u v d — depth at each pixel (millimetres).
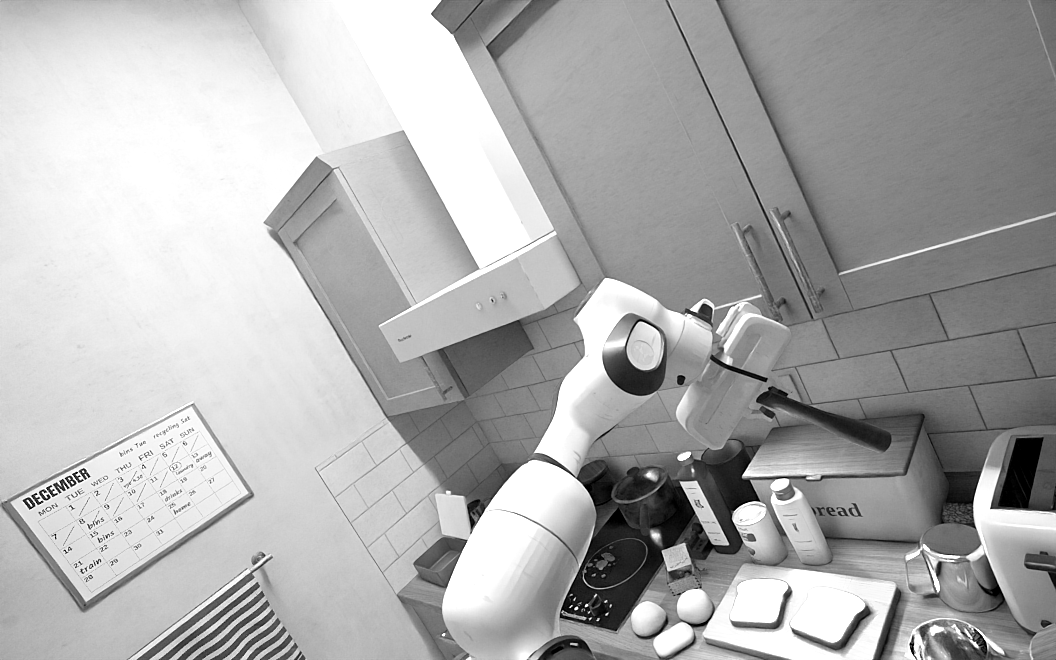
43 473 1435
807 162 810
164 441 1597
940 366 1112
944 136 701
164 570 1544
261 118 1983
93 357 1546
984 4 631
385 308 1707
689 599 1157
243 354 1784
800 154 811
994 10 628
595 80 955
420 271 1640
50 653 1379
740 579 1177
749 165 854
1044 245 684
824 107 766
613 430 1789
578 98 990
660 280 1055
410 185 1682
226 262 1810
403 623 1918
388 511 1960
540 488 566
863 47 711
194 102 1853
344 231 1656
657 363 707
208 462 1653
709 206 931
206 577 1599
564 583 535
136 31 1792
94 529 1465
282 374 1845
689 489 1271
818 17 726
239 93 1953
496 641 489
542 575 517
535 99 1046
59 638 1393
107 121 1688
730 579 1217
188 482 1612
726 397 808
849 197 796
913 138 721
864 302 840
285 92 2059
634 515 1533
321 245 1776
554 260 1137
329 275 1831
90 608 1437
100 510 1480
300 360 1891
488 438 2269
